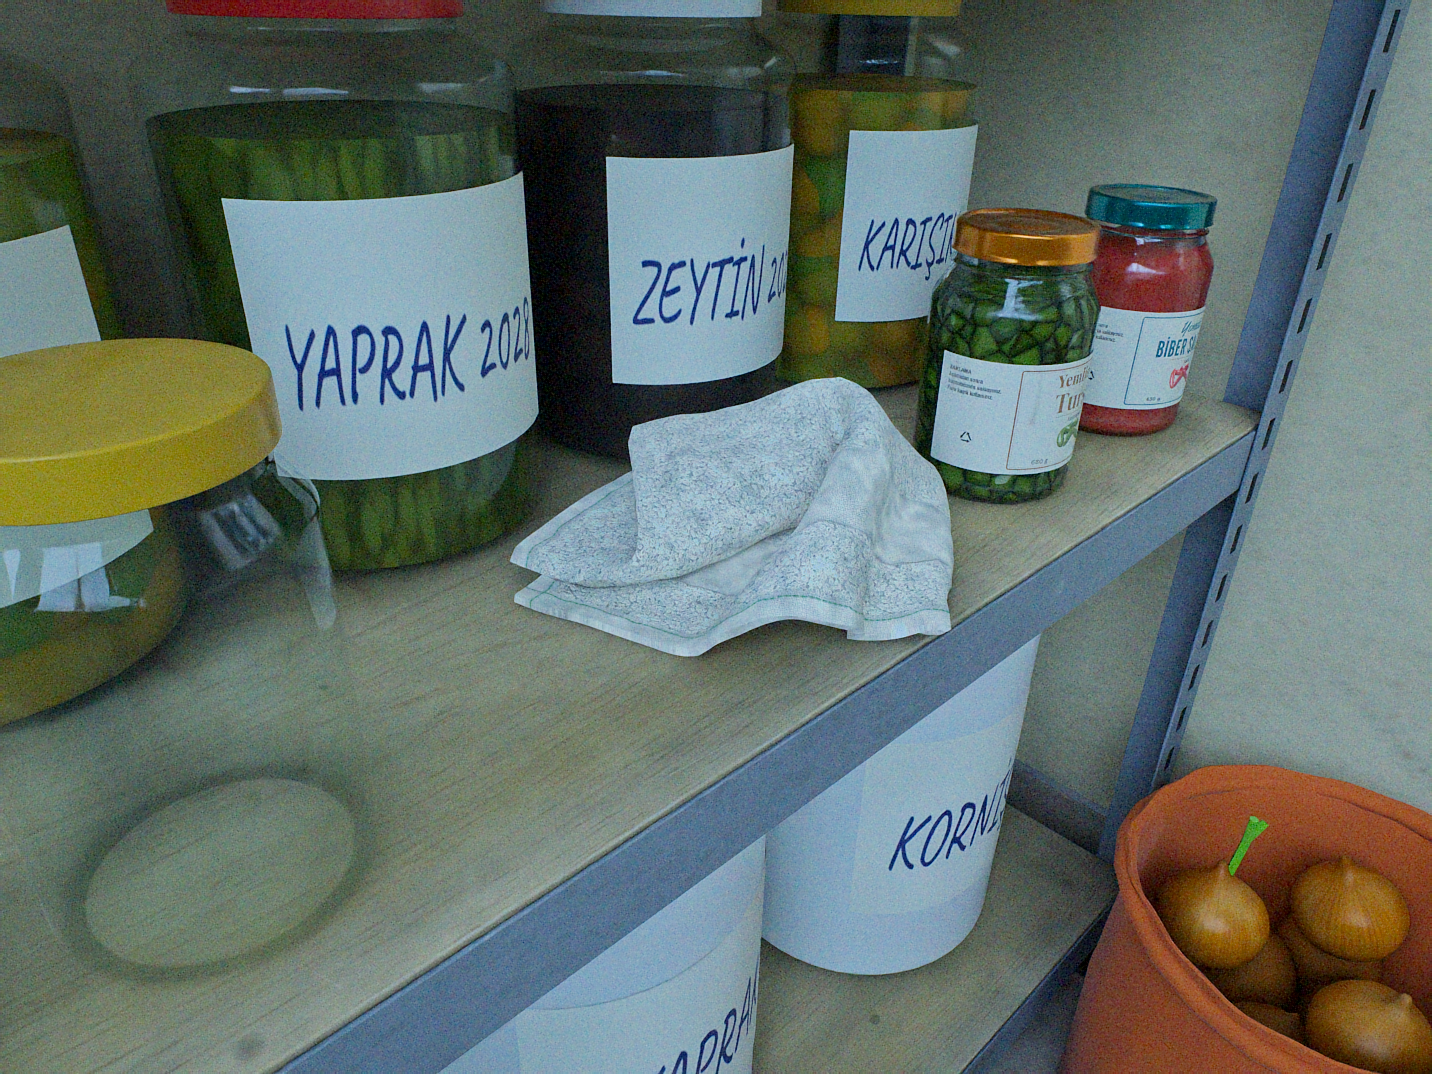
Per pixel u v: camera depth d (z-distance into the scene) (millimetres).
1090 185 774
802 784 384
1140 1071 628
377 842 314
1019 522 513
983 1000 746
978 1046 713
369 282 388
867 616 419
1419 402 666
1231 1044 565
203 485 221
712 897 489
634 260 500
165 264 505
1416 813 686
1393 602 717
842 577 394
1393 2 521
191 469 218
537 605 429
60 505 206
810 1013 734
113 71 461
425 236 391
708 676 393
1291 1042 532
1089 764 951
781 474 449
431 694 380
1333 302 683
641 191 484
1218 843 750
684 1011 511
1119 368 590
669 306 512
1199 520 714
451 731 361
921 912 732
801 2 589
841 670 398
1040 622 494
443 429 429
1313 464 725
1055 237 467
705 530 432
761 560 447
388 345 402
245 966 274
